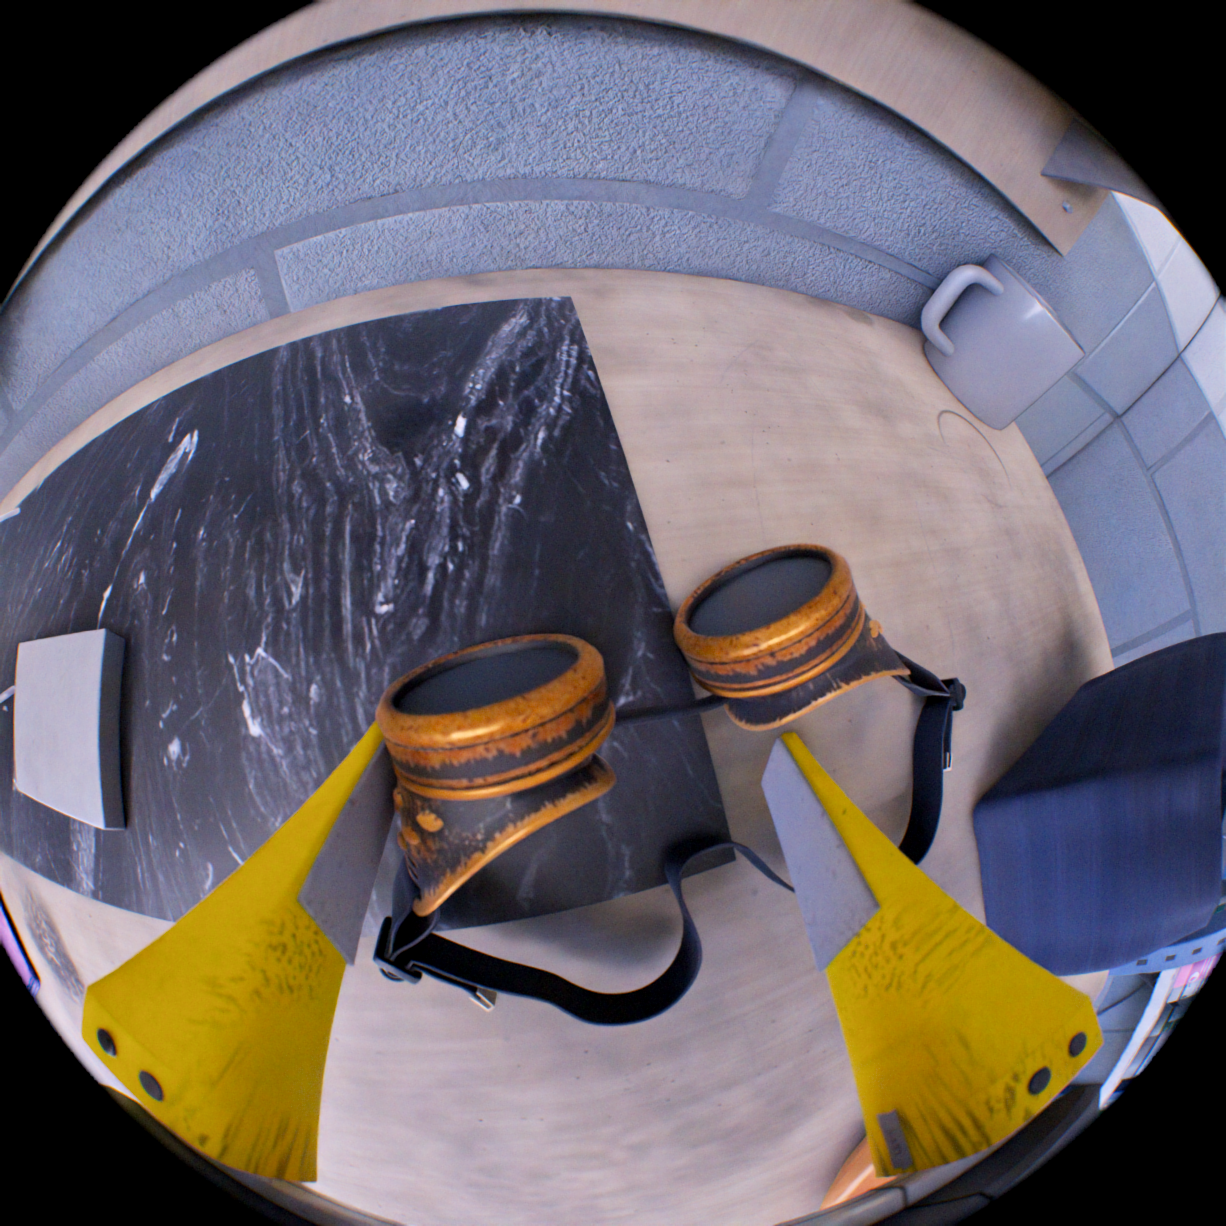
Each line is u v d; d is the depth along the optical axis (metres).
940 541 0.159
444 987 0.085
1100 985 0.099
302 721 0.096
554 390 0.141
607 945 0.096
